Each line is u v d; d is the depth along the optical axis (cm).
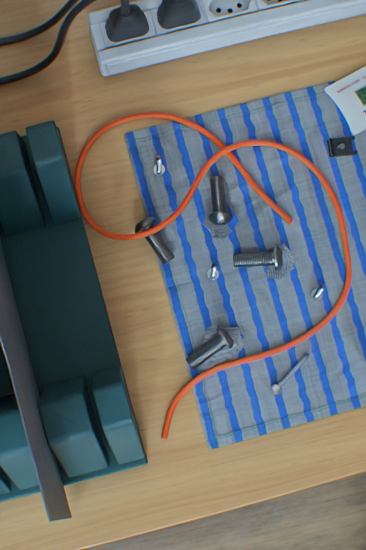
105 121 103.5
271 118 103.5
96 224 100.9
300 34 105.1
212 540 154.4
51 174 92.6
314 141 103.1
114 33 99.1
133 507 97.4
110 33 99.5
